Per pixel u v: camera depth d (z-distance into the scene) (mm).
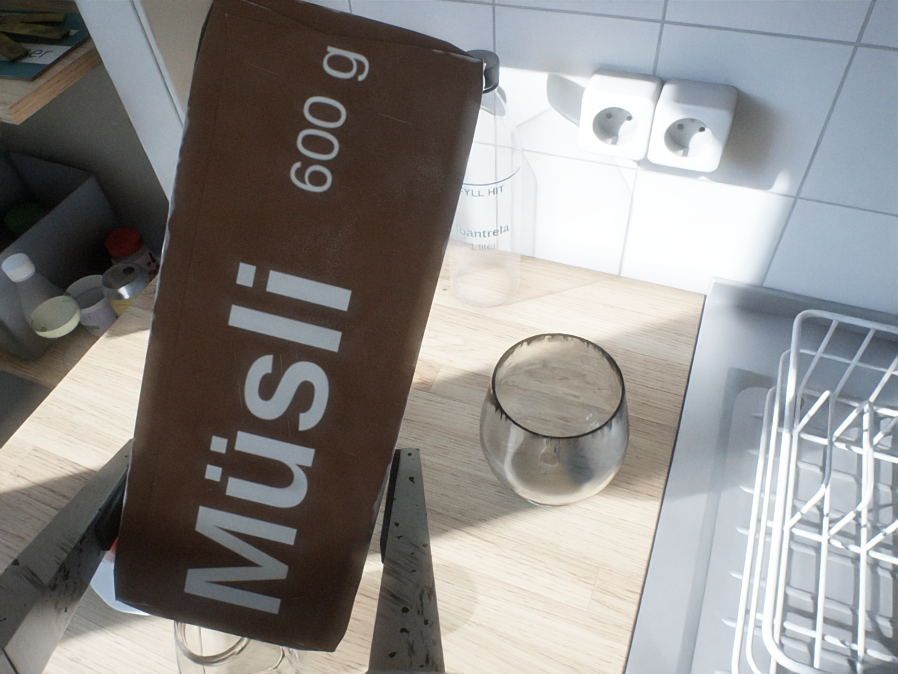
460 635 536
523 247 806
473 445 650
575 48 599
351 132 138
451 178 140
